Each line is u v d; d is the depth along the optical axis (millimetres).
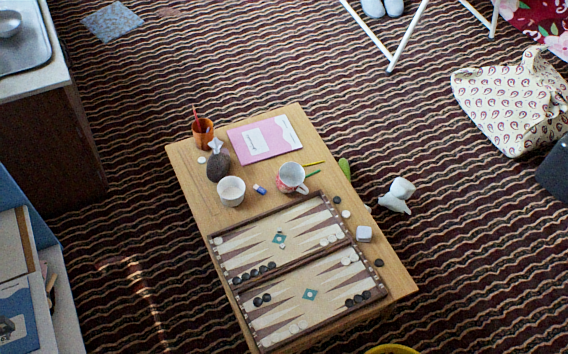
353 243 1540
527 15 2655
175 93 2336
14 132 1592
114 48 2505
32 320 1385
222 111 2275
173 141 2176
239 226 1580
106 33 2559
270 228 1587
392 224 1954
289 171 1676
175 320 1734
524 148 1999
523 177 2084
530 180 2075
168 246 1893
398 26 2616
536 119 2058
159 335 1705
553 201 2019
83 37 2549
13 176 1733
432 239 1918
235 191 1667
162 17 2642
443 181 2069
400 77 2406
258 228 1587
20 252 1502
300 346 1559
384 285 1492
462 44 2541
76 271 1833
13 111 1531
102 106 2287
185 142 1790
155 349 1678
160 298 1778
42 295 1435
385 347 1540
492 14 2677
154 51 2495
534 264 1863
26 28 1637
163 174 2078
